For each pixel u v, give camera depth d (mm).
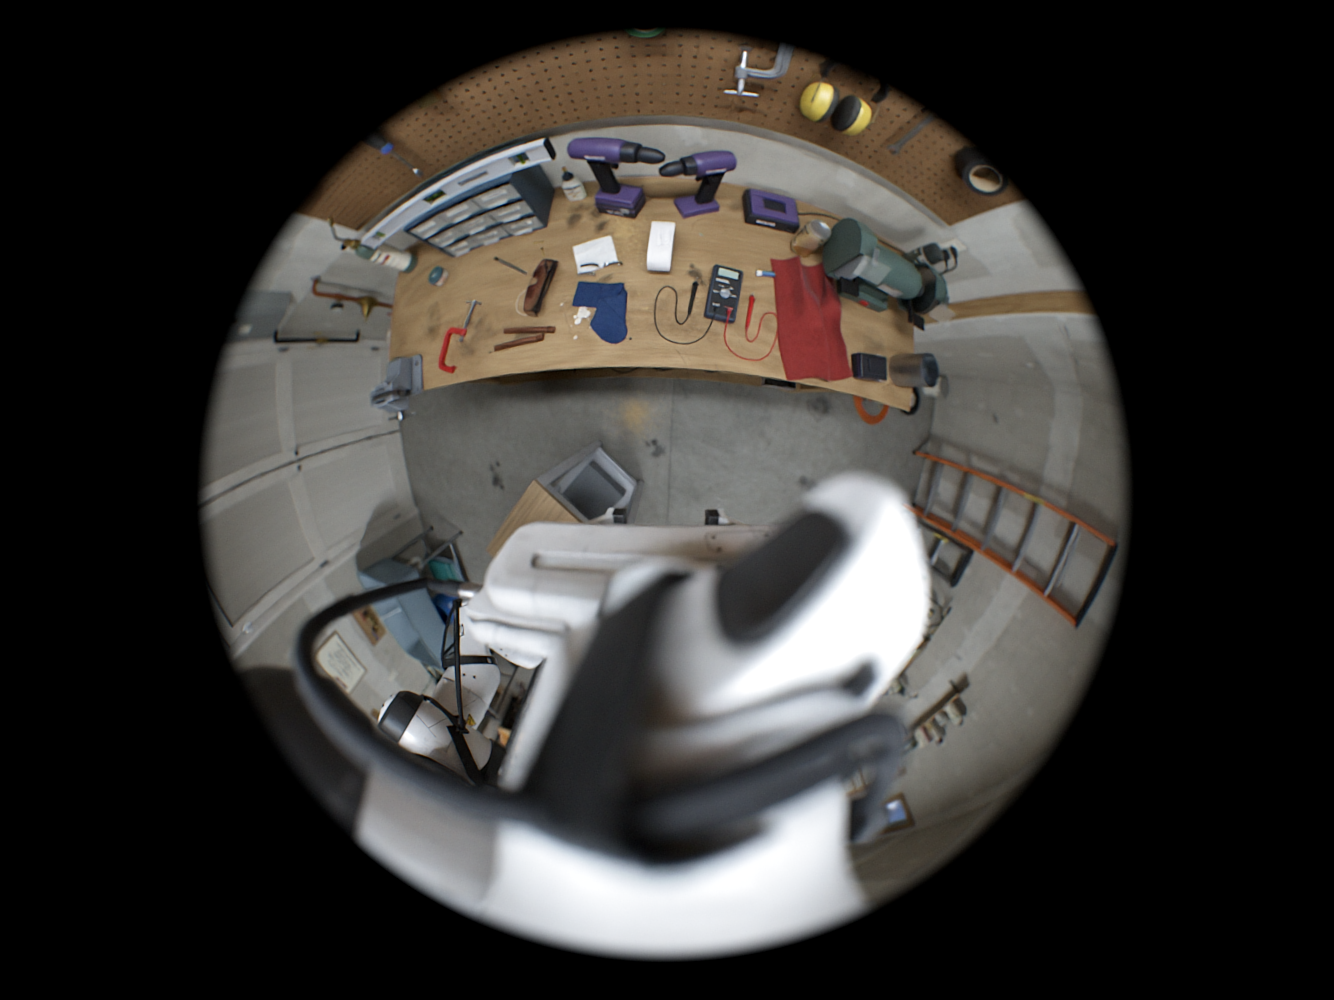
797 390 1169
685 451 1547
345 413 840
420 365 515
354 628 820
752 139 191
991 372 664
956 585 1109
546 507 739
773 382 1137
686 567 100
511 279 465
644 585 55
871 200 252
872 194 229
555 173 300
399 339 480
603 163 233
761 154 234
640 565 102
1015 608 534
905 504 1651
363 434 1032
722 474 1599
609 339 541
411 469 1548
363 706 613
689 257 467
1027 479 564
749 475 1602
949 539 1199
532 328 511
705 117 140
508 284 470
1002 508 775
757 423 1485
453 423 1441
